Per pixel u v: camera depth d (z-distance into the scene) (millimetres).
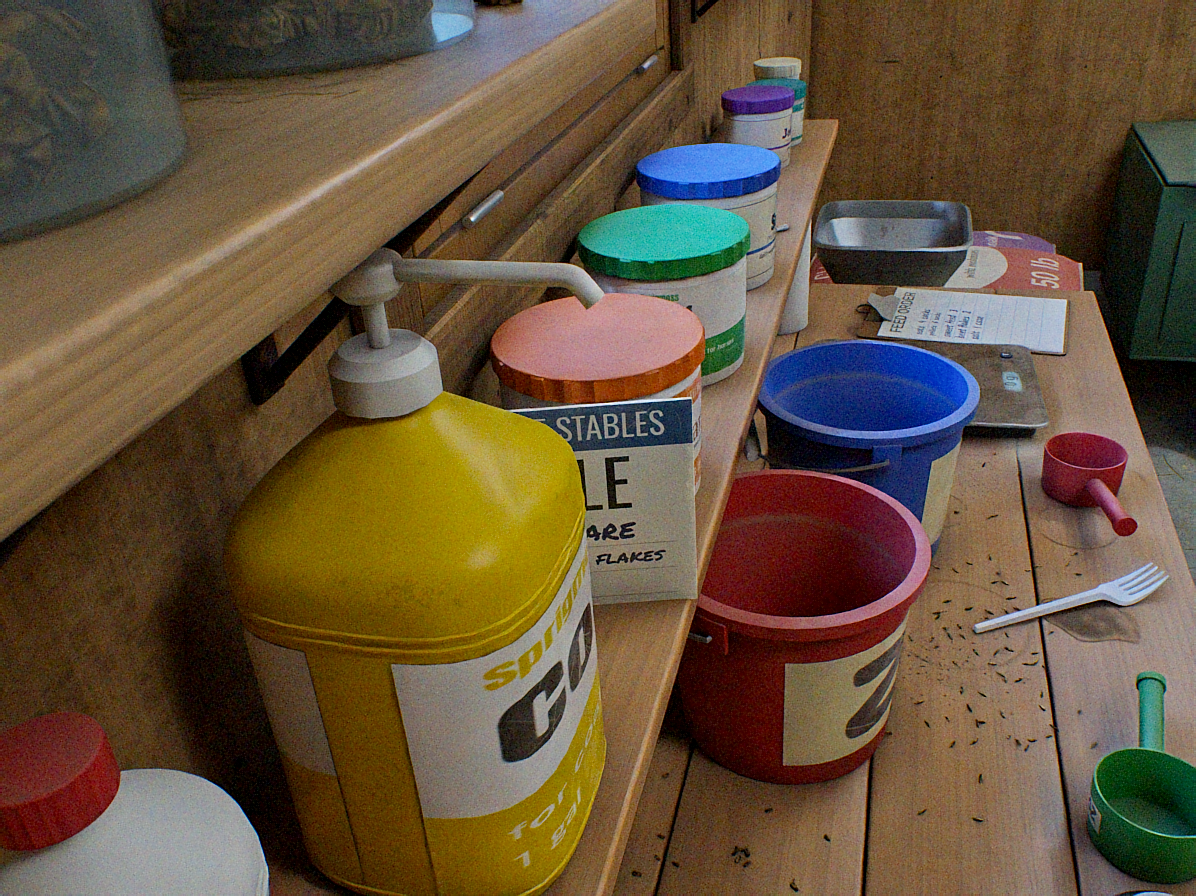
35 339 152
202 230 192
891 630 872
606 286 929
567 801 499
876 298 1824
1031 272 2621
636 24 449
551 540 441
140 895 290
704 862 874
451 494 420
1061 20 3133
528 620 430
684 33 1417
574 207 991
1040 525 1251
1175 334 2841
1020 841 872
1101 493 1218
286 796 573
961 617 1118
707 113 1720
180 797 320
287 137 254
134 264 178
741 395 943
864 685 884
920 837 882
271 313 201
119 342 163
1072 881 837
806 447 1115
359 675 429
